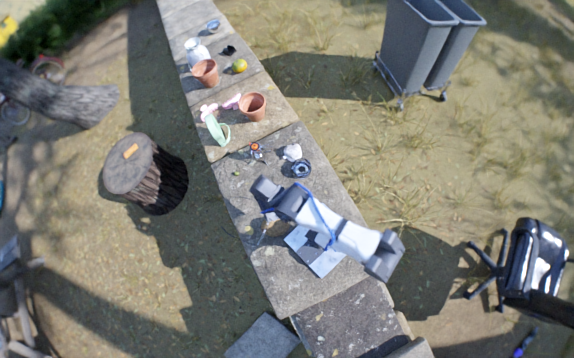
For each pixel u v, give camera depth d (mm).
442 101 1726
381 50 1661
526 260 778
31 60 3156
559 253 718
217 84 1198
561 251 711
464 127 1509
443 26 1003
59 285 1700
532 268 649
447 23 962
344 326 794
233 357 1287
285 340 1288
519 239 848
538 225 811
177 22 1548
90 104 2126
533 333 902
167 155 1699
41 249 1874
